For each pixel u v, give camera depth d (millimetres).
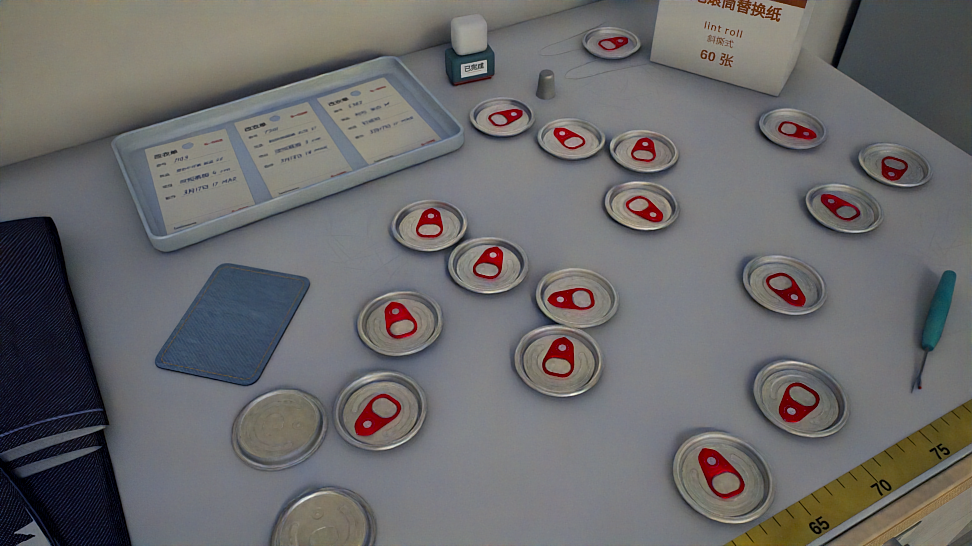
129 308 554
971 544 548
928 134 696
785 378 508
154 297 561
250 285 567
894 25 1040
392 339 531
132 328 541
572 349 524
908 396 502
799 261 577
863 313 551
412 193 640
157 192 635
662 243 600
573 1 852
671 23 740
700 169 662
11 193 641
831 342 533
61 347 509
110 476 460
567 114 717
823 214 617
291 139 684
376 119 704
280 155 668
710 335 537
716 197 637
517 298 561
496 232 608
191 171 653
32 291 537
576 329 532
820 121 697
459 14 791
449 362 521
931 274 577
